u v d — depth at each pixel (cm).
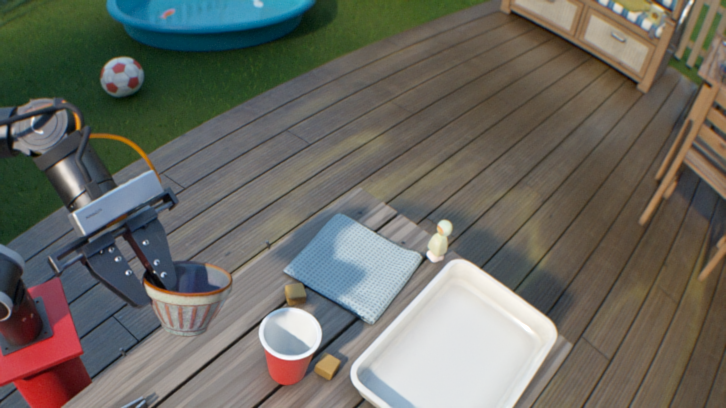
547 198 217.6
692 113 186.0
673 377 173.4
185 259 201.6
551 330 80.5
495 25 303.8
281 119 241.4
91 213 50.3
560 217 211.6
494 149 232.6
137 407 78.4
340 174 222.2
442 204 215.8
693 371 174.4
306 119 241.3
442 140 234.5
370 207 98.1
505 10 314.3
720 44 192.3
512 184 220.8
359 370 79.3
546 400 171.1
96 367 181.5
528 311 82.7
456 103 250.6
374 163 225.7
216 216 211.6
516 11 308.9
